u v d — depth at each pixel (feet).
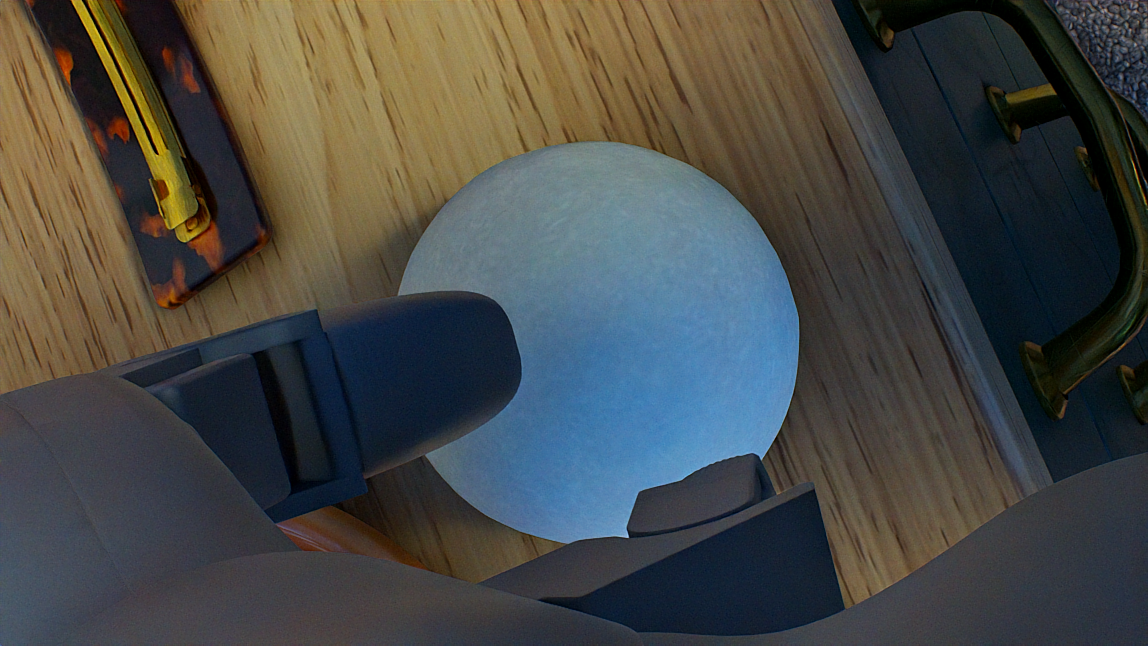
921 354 1.142
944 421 1.136
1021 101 2.038
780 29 1.179
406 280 1.093
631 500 1.049
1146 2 3.818
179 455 0.592
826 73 1.169
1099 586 0.274
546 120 1.238
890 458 1.148
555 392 1.018
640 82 1.214
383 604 0.381
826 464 1.164
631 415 1.019
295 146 1.310
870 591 1.151
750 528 0.647
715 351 1.031
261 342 0.865
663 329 1.018
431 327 0.902
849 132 1.162
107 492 0.564
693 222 1.047
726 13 1.193
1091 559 0.288
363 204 1.289
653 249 1.029
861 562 1.154
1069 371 1.495
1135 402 1.973
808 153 1.171
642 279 1.020
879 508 1.150
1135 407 1.974
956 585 0.306
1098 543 0.296
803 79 1.173
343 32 1.297
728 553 0.640
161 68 1.337
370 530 1.199
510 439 1.034
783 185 1.177
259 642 0.372
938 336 1.139
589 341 1.013
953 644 0.267
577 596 0.601
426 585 0.409
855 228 1.159
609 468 1.032
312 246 1.303
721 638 0.406
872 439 1.153
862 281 1.157
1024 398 1.441
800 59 1.174
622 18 1.220
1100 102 1.490
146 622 0.434
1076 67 1.498
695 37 1.201
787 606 0.654
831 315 1.164
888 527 1.148
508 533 1.244
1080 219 2.323
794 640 0.380
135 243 1.357
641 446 1.028
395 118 1.280
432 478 1.265
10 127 1.405
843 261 1.162
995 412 1.128
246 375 0.826
